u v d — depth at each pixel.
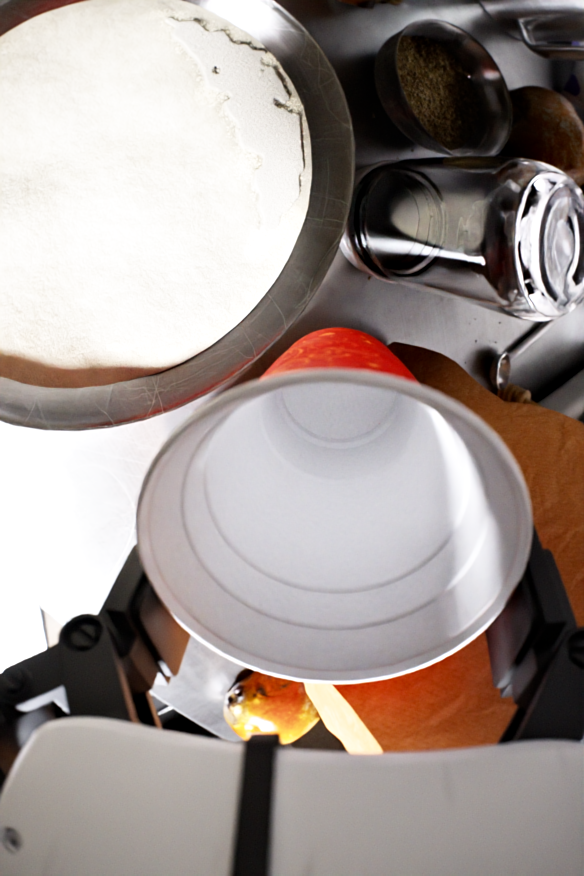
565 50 0.154
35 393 0.175
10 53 0.094
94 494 0.232
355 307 0.260
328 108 0.167
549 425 0.178
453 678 0.114
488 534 0.092
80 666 0.071
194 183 0.177
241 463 0.137
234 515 0.124
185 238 0.185
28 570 0.229
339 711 0.135
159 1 0.111
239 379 0.246
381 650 0.103
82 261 0.174
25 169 0.140
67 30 0.102
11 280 0.156
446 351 0.313
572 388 0.387
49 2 0.081
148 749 0.052
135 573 0.090
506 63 0.217
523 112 0.216
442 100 0.193
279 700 0.348
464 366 0.330
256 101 0.160
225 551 0.116
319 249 0.199
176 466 0.087
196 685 0.350
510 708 0.099
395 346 0.277
